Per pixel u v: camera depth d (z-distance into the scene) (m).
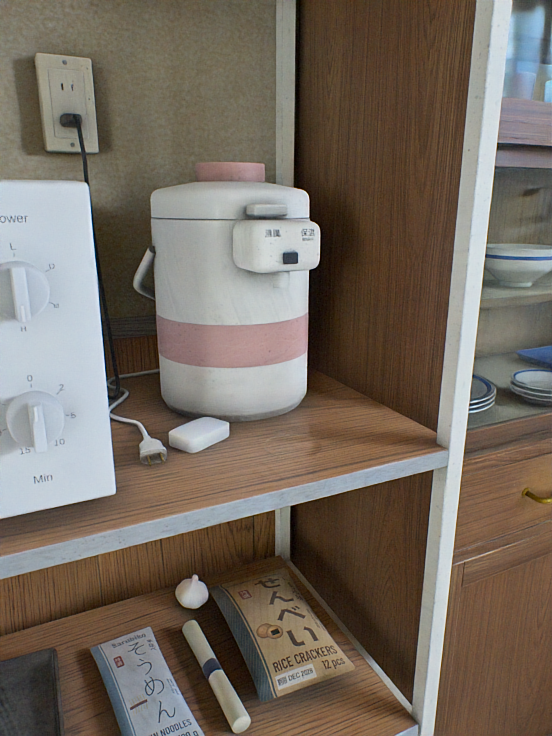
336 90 0.824
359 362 0.859
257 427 0.662
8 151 0.770
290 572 1.004
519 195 1.183
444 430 0.606
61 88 0.765
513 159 0.678
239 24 0.859
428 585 0.665
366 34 0.746
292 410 0.716
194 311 0.642
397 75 0.702
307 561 1.114
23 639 0.850
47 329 0.420
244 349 0.648
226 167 0.643
